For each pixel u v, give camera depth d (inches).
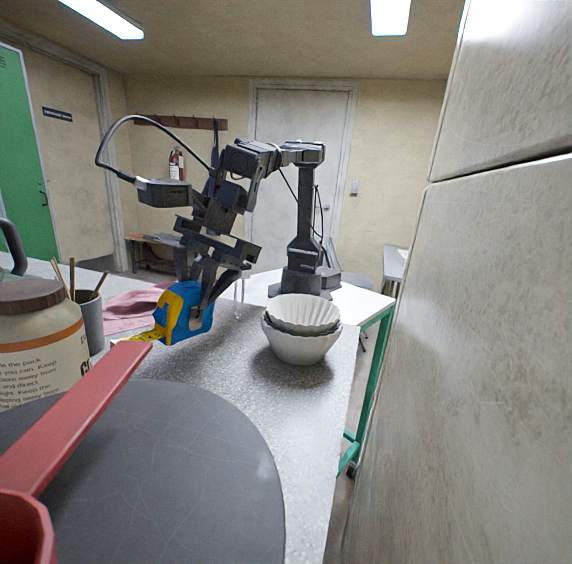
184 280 15.98
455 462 7.07
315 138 101.33
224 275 15.37
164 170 120.55
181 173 115.21
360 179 101.35
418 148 93.83
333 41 70.98
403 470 11.96
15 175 71.72
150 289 23.78
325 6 57.72
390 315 37.31
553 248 4.81
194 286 15.24
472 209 9.36
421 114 90.81
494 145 8.45
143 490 3.57
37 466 2.63
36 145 74.85
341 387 15.35
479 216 8.59
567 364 4.02
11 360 8.60
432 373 10.41
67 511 3.27
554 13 6.29
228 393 14.07
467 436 6.68
